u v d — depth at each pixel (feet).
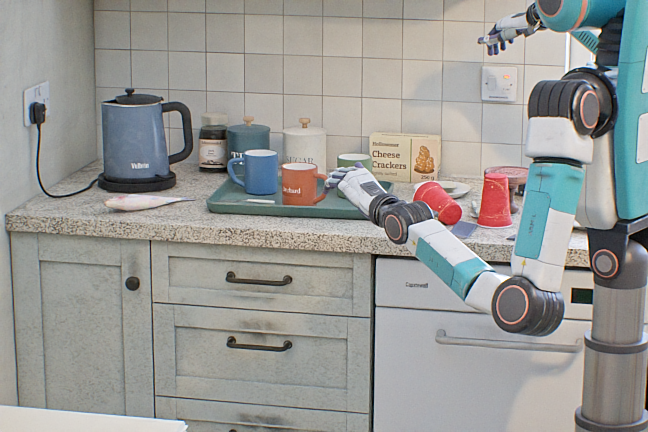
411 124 13.201
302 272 11.662
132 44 13.536
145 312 11.971
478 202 12.383
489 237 11.382
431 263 9.487
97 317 12.094
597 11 9.312
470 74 12.998
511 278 8.992
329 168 13.435
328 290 11.653
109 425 9.117
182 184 12.916
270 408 11.947
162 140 12.726
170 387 12.077
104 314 12.075
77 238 11.943
